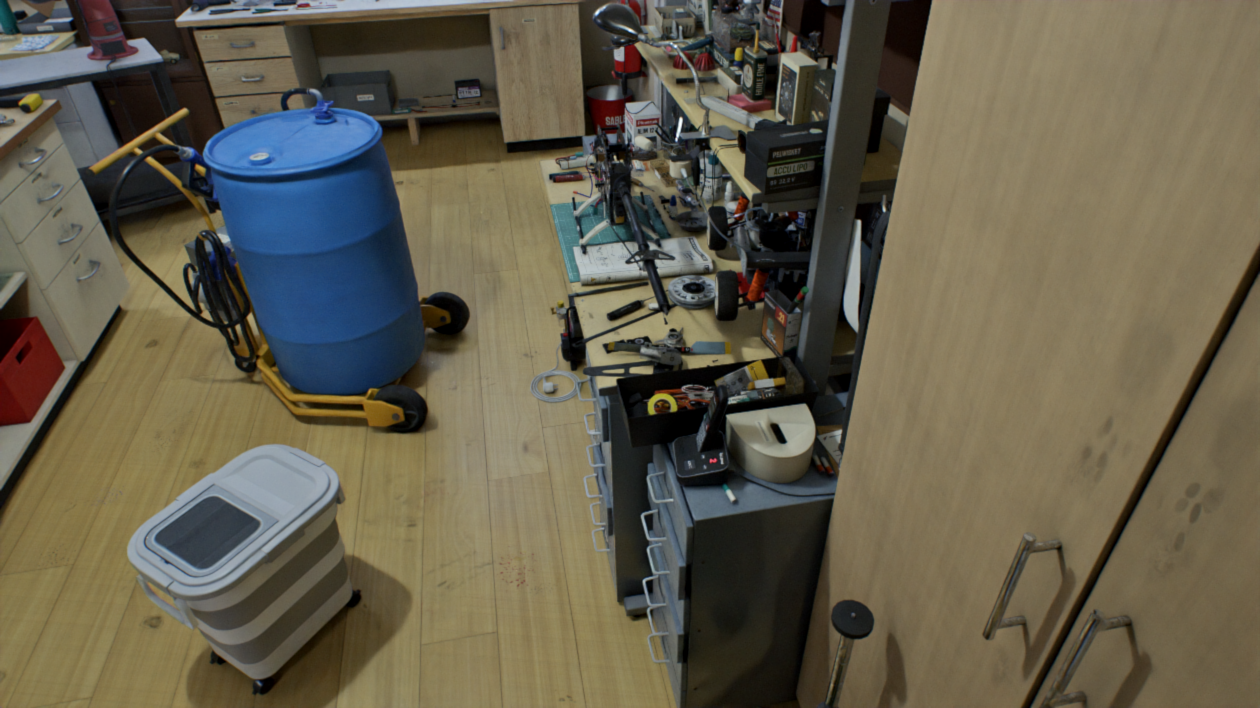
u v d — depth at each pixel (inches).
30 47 149.40
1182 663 26.40
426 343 119.37
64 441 102.74
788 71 64.19
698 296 72.56
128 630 79.48
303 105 162.74
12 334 104.58
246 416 106.21
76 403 109.07
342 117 98.46
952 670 41.28
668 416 58.92
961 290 36.24
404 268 101.21
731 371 63.81
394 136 189.79
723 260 79.58
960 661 40.34
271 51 155.73
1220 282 22.89
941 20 35.27
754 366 63.77
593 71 196.94
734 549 57.33
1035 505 32.69
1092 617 27.95
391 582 83.76
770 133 55.58
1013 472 33.93
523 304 127.82
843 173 54.58
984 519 36.60
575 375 111.90
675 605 63.95
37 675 75.60
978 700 39.04
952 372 37.84
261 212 87.37
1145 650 27.97
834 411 63.52
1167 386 25.23
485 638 78.06
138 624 80.04
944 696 42.48
